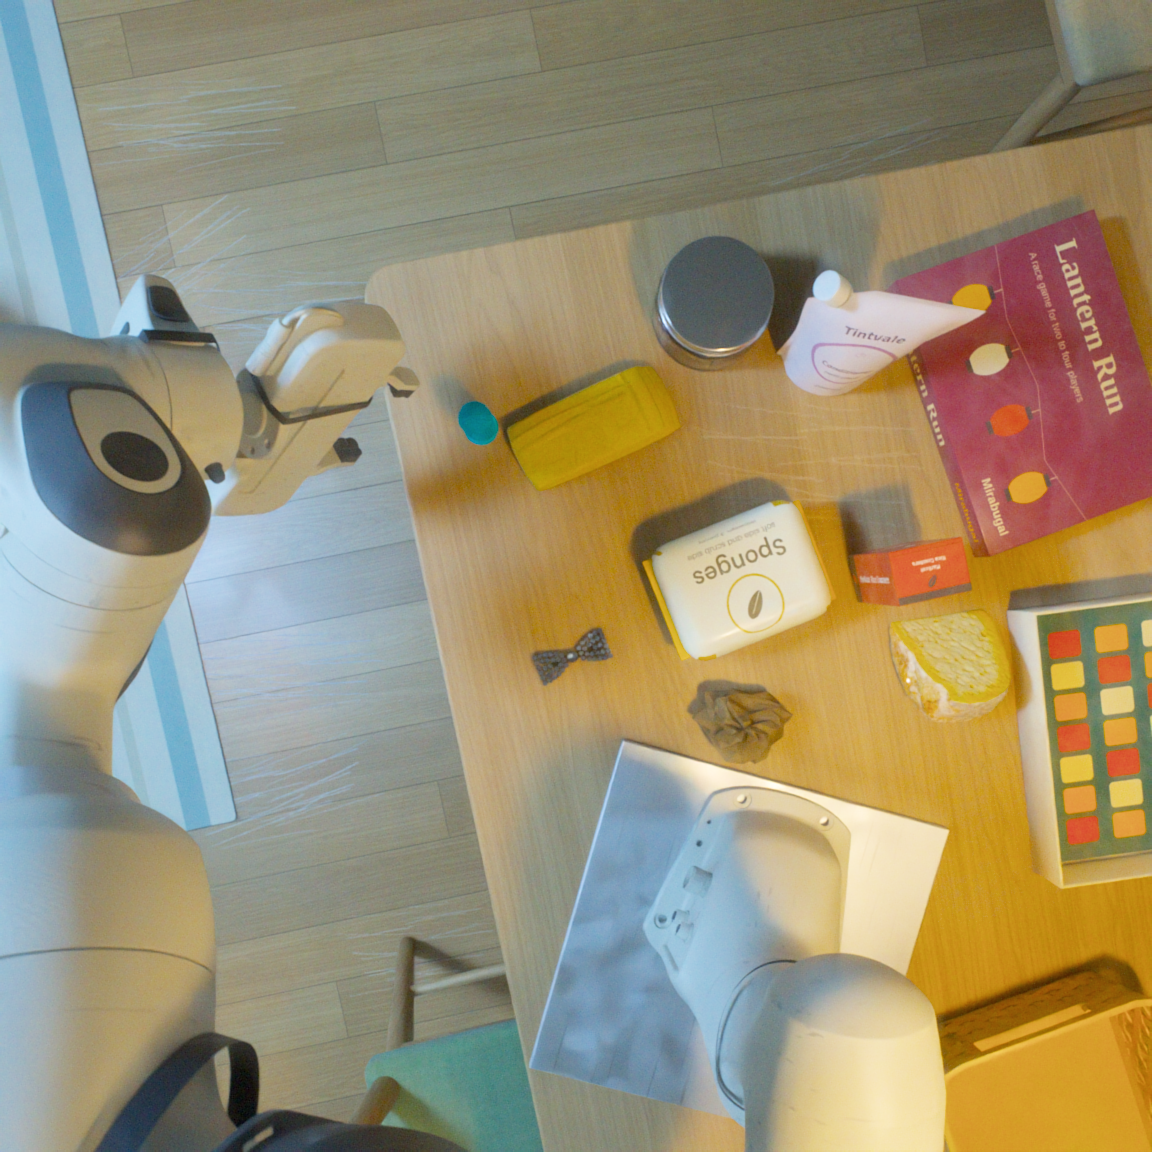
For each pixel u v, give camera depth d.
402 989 1.375
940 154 1.554
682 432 0.852
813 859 0.800
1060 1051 0.897
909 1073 0.488
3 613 0.492
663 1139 0.886
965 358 0.827
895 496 0.864
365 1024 1.585
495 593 0.851
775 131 1.540
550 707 0.859
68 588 0.474
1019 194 0.855
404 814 1.569
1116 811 0.883
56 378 0.494
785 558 0.796
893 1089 0.484
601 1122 0.882
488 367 0.841
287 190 1.508
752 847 0.797
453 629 0.851
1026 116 1.281
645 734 0.865
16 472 0.455
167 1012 0.331
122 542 0.463
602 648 0.859
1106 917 0.895
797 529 0.797
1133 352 0.834
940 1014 0.892
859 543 0.865
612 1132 0.883
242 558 1.535
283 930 1.570
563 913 0.870
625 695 0.862
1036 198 0.856
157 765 1.541
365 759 1.562
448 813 1.573
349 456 0.733
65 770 0.443
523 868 0.866
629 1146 0.885
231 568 1.535
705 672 0.864
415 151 1.514
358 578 1.545
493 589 0.851
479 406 0.782
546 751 0.861
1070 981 0.879
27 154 1.481
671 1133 0.886
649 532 0.855
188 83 1.492
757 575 0.796
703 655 0.803
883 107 1.546
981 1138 0.898
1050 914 0.892
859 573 0.839
